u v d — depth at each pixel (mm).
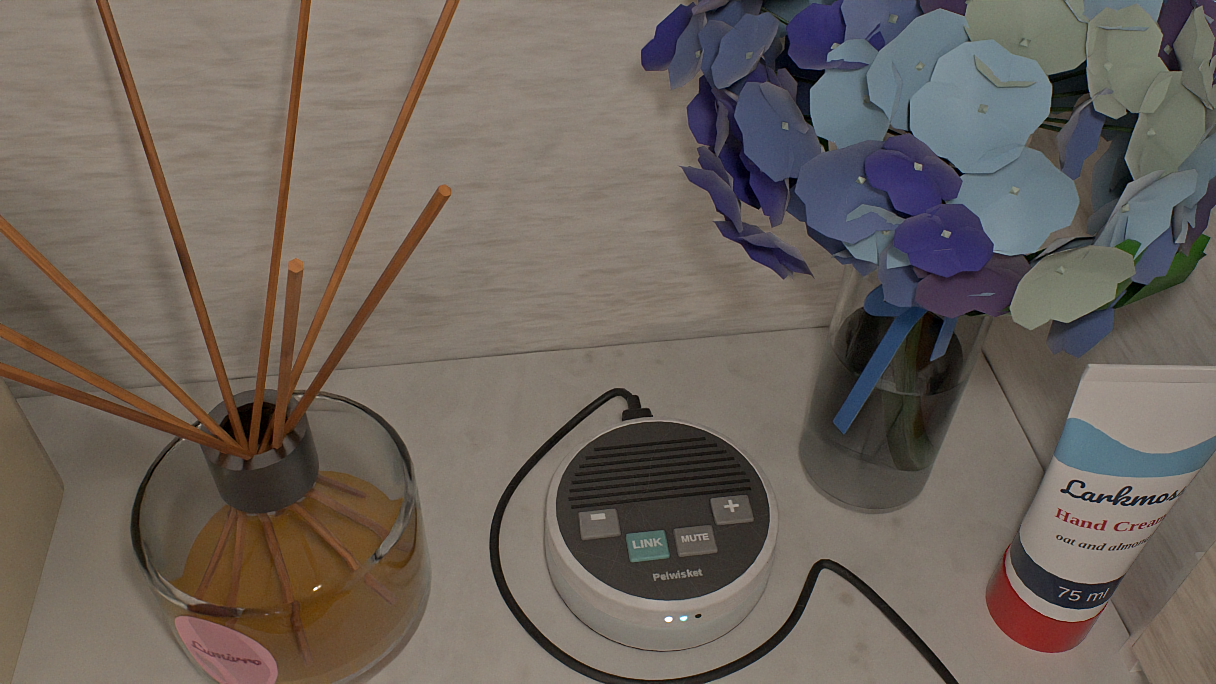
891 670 388
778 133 266
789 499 436
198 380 470
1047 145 427
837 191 260
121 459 440
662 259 457
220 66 364
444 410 463
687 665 387
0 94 361
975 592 410
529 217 430
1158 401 317
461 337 474
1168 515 373
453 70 377
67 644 387
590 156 413
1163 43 267
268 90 373
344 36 362
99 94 365
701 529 385
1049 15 245
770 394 473
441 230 429
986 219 250
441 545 417
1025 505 437
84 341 444
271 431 340
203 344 455
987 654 393
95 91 364
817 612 402
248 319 448
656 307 478
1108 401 317
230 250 421
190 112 375
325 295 315
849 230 265
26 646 386
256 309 445
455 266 444
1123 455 329
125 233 408
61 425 452
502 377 476
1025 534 370
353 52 367
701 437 414
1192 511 360
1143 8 247
